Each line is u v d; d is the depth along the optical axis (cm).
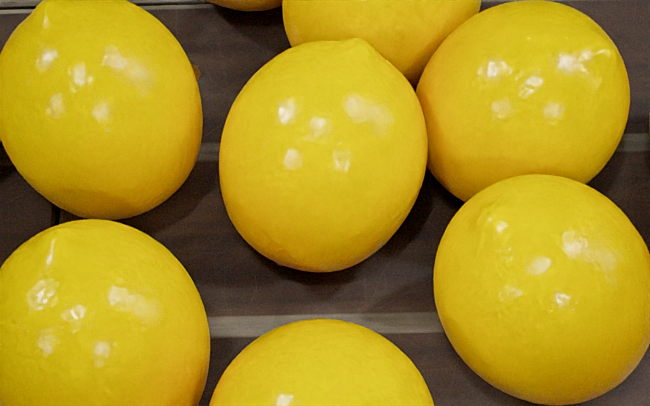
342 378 35.7
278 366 36.2
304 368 35.9
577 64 41.5
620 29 50.6
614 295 38.4
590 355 38.7
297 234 41.7
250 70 49.7
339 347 36.5
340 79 41.1
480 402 43.1
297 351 36.4
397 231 46.3
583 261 38.1
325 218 41.3
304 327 37.5
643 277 39.3
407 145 41.7
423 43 44.7
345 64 41.5
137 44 41.7
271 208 41.5
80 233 38.0
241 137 41.7
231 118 42.6
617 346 38.9
